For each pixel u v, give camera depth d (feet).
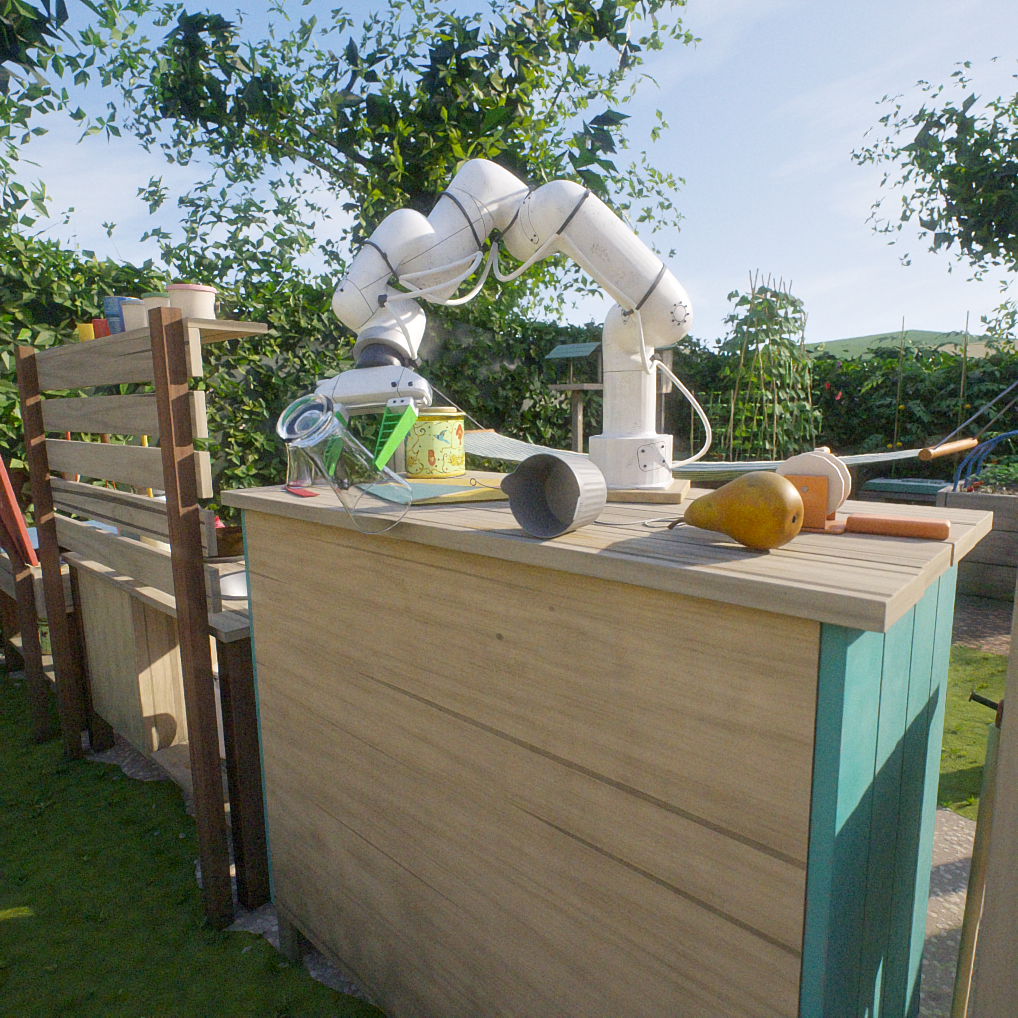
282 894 4.105
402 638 2.949
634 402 3.265
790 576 1.798
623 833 2.244
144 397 4.453
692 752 2.026
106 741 6.847
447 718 2.805
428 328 15.863
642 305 2.874
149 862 5.128
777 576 1.800
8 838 5.440
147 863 5.117
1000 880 1.465
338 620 3.287
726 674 1.919
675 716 2.051
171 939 4.378
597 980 2.407
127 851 5.259
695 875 2.072
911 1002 2.950
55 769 6.409
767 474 2.051
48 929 4.477
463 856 2.846
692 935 2.107
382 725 3.139
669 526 2.466
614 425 3.316
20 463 9.857
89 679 6.679
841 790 1.778
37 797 6.014
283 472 13.035
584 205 2.709
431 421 4.270
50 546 6.323
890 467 19.250
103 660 6.278
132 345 4.484
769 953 1.935
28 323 9.974
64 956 4.253
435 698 2.843
